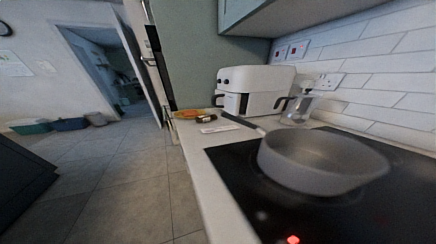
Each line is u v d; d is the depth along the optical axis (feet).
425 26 0.959
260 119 1.938
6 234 2.515
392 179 0.804
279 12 1.205
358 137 1.324
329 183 0.598
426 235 0.529
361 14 1.221
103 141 6.066
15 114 6.958
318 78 1.674
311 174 0.599
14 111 6.859
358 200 0.678
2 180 2.619
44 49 5.715
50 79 6.437
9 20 4.956
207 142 1.314
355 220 0.588
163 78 2.080
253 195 0.720
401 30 1.054
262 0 1.044
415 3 0.969
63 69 6.334
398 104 1.174
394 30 1.084
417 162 0.947
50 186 3.608
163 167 4.253
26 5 4.849
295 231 0.552
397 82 1.145
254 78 1.539
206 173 0.901
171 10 1.560
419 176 0.822
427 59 0.989
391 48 1.123
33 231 2.554
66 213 2.879
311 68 1.751
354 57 1.346
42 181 3.292
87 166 4.385
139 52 6.871
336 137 0.896
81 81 6.857
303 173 0.622
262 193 0.730
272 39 2.202
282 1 1.021
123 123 8.343
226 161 1.006
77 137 6.534
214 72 2.219
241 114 2.004
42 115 7.359
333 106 1.644
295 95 1.478
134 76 16.185
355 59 1.343
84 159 4.764
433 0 0.907
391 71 1.157
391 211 0.622
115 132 7.019
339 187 0.612
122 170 4.160
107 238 2.416
